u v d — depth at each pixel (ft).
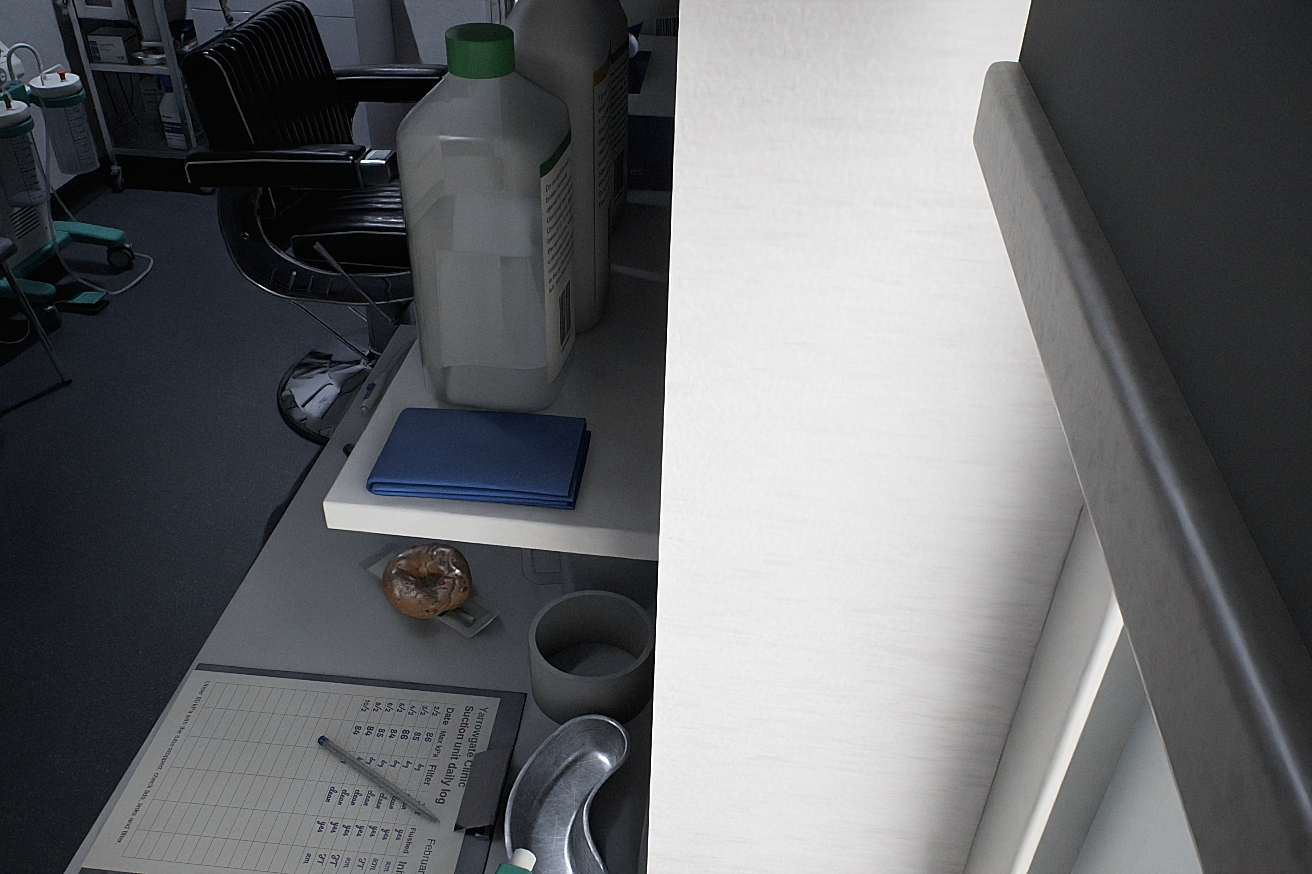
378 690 3.391
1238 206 0.503
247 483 8.936
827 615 1.586
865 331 1.310
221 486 8.897
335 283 8.547
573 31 2.181
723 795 1.856
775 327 1.322
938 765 1.744
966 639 1.579
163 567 8.115
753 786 1.832
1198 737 0.431
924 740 1.714
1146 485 0.511
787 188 1.218
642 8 3.770
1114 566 0.544
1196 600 0.446
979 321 1.284
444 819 3.026
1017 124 0.867
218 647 3.535
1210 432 0.511
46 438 9.373
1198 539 0.462
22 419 9.590
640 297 2.690
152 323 10.961
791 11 1.109
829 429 1.398
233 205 8.305
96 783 6.587
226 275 11.810
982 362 1.315
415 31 13.634
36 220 11.169
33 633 7.556
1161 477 0.501
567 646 3.562
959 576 1.512
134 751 6.780
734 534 1.519
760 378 1.366
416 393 2.328
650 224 3.028
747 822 1.891
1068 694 1.394
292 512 4.086
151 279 11.702
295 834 2.978
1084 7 0.791
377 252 8.417
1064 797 1.479
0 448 9.245
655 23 3.797
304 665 3.482
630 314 2.621
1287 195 0.457
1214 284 0.522
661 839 1.950
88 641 7.507
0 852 6.203
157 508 8.658
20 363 10.316
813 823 1.870
